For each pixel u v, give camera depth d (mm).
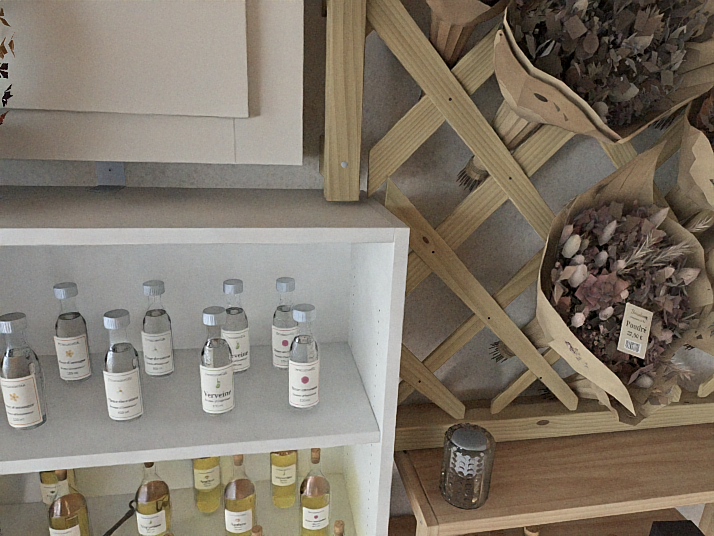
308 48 744
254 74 632
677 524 952
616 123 545
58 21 559
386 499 678
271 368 793
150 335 712
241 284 727
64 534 711
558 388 854
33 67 568
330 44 609
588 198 659
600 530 1032
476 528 704
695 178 646
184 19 581
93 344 815
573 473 799
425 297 909
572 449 858
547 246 653
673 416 908
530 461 823
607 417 879
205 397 643
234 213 598
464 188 858
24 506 872
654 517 1072
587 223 666
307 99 766
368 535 743
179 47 589
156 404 685
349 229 551
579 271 617
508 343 806
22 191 681
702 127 702
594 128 467
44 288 774
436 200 855
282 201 688
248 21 612
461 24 574
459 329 791
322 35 742
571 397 866
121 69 585
